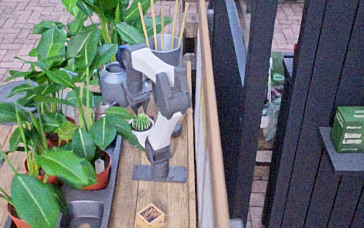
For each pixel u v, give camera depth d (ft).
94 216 4.781
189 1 10.272
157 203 4.956
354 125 4.868
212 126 2.659
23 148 4.479
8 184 5.135
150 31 8.412
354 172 4.875
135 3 8.278
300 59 4.943
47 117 4.694
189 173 4.765
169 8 15.894
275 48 13.666
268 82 9.515
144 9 8.061
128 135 4.599
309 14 4.655
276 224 6.395
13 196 3.409
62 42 8.088
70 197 4.748
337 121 5.050
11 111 4.386
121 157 5.544
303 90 5.164
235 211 6.200
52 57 7.944
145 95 5.261
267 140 8.671
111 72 6.471
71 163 3.700
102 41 9.247
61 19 14.970
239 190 5.982
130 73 4.996
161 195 5.052
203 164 3.149
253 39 4.772
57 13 15.333
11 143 4.367
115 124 4.471
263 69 4.973
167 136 4.822
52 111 5.185
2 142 5.720
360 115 4.923
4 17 14.986
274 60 11.336
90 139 4.334
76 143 4.283
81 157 4.019
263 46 4.818
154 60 4.557
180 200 4.999
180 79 4.351
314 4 4.596
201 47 3.810
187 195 5.061
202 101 3.380
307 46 4.856
